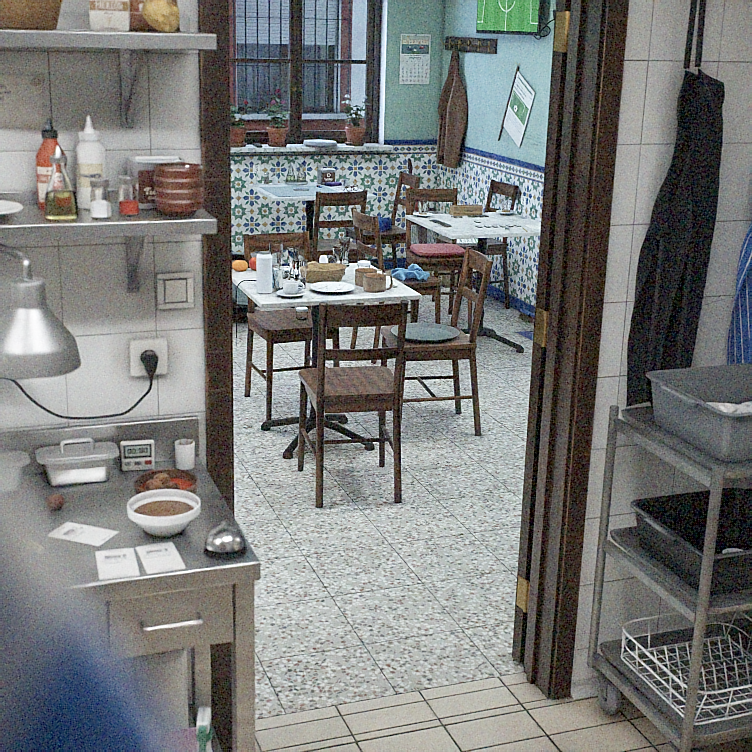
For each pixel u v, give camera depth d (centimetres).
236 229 859.8
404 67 867.2
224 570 220.6
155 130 251.9
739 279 305.4
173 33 221.6
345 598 388.9
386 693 334.5
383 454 502.0
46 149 237.3
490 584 401.2
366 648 358.5
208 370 269.9
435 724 320.4
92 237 229.2
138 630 221.2
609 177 291.1
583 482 315.0
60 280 254.3
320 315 436.9
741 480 335.5
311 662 349.7
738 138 302.3
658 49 287.2
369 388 462.3
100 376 263.3
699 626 275.8
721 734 288.5
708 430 277.5
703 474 269.6
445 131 853.4
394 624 373.0
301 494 473.1
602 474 318.2
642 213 299.0
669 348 307.7
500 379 633.4
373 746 309.9
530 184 757.6
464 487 484.6
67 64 242.1
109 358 262.8
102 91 246.0
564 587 323.0
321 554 420.5
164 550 226.1
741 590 288.1
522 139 763.3
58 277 253.9
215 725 297.7
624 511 324.4
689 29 283.2
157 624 222.2
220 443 276.1
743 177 306.2
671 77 290.6
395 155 885.1
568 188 298.7
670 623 341.8
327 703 328.9
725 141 301.2
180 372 269.4
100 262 256.0
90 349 260.7
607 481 311.0
